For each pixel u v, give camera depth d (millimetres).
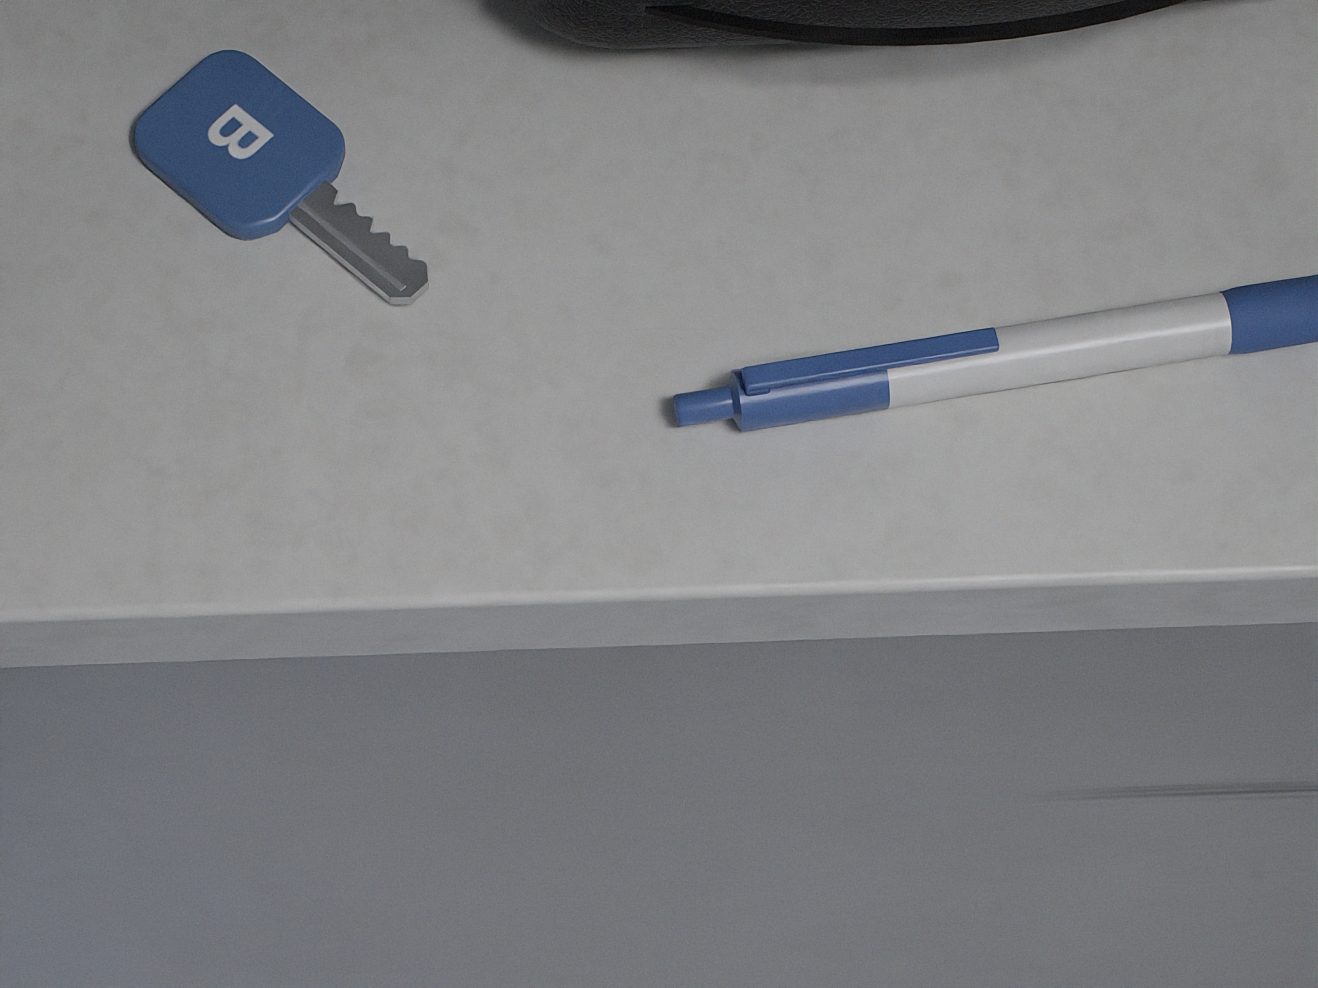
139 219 579
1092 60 591
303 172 577
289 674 993
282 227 578
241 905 1162
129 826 1093
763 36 563
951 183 583
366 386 569
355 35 591
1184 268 578
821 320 574
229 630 562
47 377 569
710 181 582
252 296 574
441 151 584
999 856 1149
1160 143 585
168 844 1109
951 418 568
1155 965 1256
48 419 566
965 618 569
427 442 565
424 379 569
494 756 1054
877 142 585
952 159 584
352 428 566
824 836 1126
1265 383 571
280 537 560
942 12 571
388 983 1239
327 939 1195
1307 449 567
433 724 1030
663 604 560
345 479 563
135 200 580
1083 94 589
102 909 1160
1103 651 1002
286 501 562
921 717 1040
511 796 1084
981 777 1086
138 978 1224
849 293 575
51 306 573
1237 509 563
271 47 590
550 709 1023
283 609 556
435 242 578
